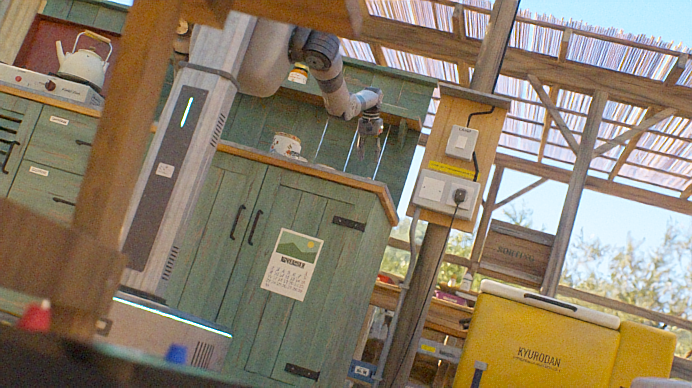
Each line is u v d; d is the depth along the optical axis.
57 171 3.132
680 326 7.811
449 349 7.624
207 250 2.992
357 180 2.962
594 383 2.826
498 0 3.563
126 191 1.248
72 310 1.203
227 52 2.511
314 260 2.933
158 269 2.376
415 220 3.317
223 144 3.059
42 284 1.048
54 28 3.822
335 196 2.973
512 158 8.423
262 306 2.919
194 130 2.448
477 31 5.881
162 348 2.275
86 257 1.135
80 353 0.832
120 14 3.861
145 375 0.834
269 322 2.902
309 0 1.308
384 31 5.858
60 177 3.125
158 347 2.271
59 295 1.094
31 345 0.850
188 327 2.316
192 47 2.655
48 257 1.045
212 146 2.490
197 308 2.946
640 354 2.829
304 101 3.625
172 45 1.267
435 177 3.325
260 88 2.672
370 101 3.183
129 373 0.814
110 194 1.204
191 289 2.965
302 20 1.392
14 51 8.111
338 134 3.589
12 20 7.963
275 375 2.856
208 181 3.053
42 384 0.834
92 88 3.474
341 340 3.043
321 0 1.295
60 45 3.454
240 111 3.672
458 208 3.284
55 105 3.191
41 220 1.009
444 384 8.107
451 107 3.438
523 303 2.929
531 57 5.677
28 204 3.115
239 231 2.987
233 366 2.882
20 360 0.849
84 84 3.418
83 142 3.101
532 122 7.508
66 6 3.907
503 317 2.915
